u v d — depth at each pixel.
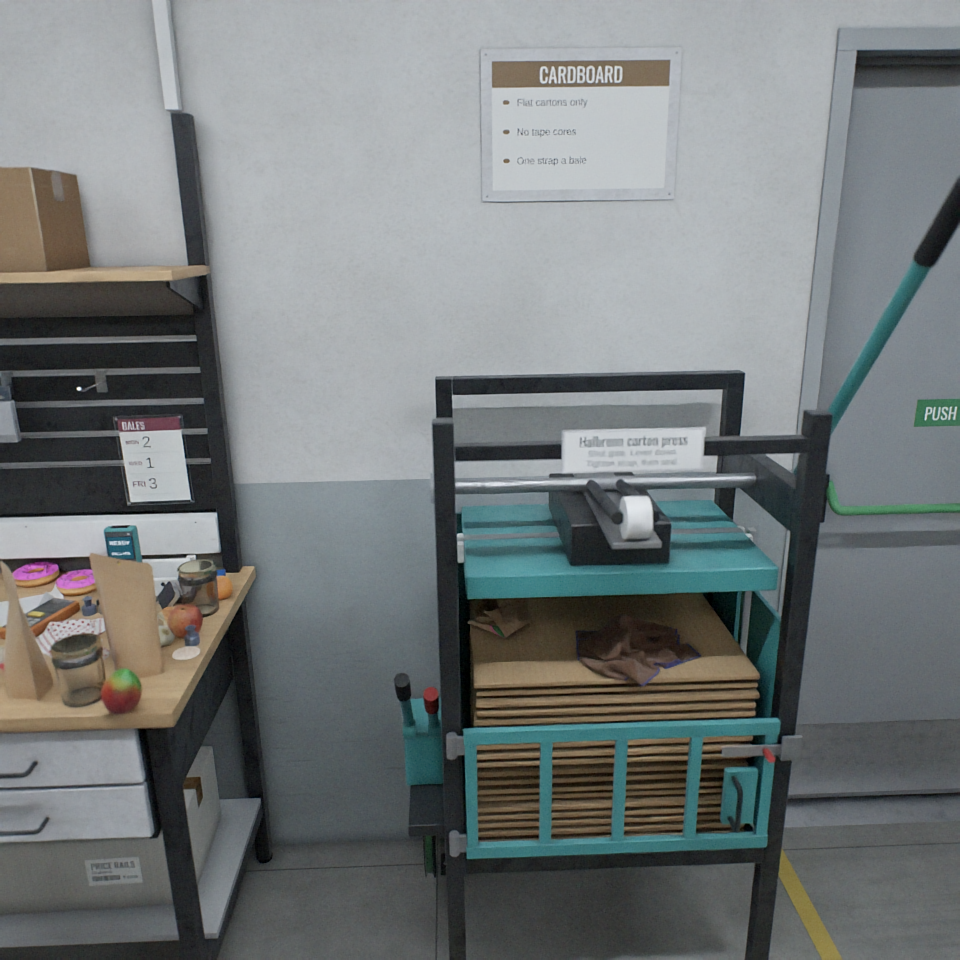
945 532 2.288
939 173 2.000
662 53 1.803
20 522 2.003
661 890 2.211
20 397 1.935
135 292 1.917
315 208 1.876
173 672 1.606
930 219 2.032
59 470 1.991
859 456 2.211
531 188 1.877
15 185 1.584
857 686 2.427
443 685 1.608
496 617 1.833
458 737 1.628
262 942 2.068
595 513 1.626
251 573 2.075
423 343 1.978
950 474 2.236
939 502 2.260
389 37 1.777
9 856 1.830
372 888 2.233
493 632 1.861
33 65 1.768
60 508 2.020
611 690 1.684
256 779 2.245
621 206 1.900
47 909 1.880
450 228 1.901
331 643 2.209
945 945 2.030
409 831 1.758
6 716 1.467
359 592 2.167
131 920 1.858
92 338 1.914
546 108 1.827
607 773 1.752
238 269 1.910
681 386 1.906
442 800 1.830
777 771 1.698
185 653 1.670
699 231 1.923
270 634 2.194
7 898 1.863
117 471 1.997
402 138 1.839
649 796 1.775
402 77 1.802
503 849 1.706
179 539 2.026
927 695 2.445
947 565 2.319
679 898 2.184
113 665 1.635
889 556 2.304
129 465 1.993
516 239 1.913
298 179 1.857
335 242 1.900
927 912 2.128
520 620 1.868
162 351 1.915
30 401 1.938
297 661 2.221
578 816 1.763
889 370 2.143
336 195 1.870
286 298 1.934
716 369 2.023
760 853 1.760
